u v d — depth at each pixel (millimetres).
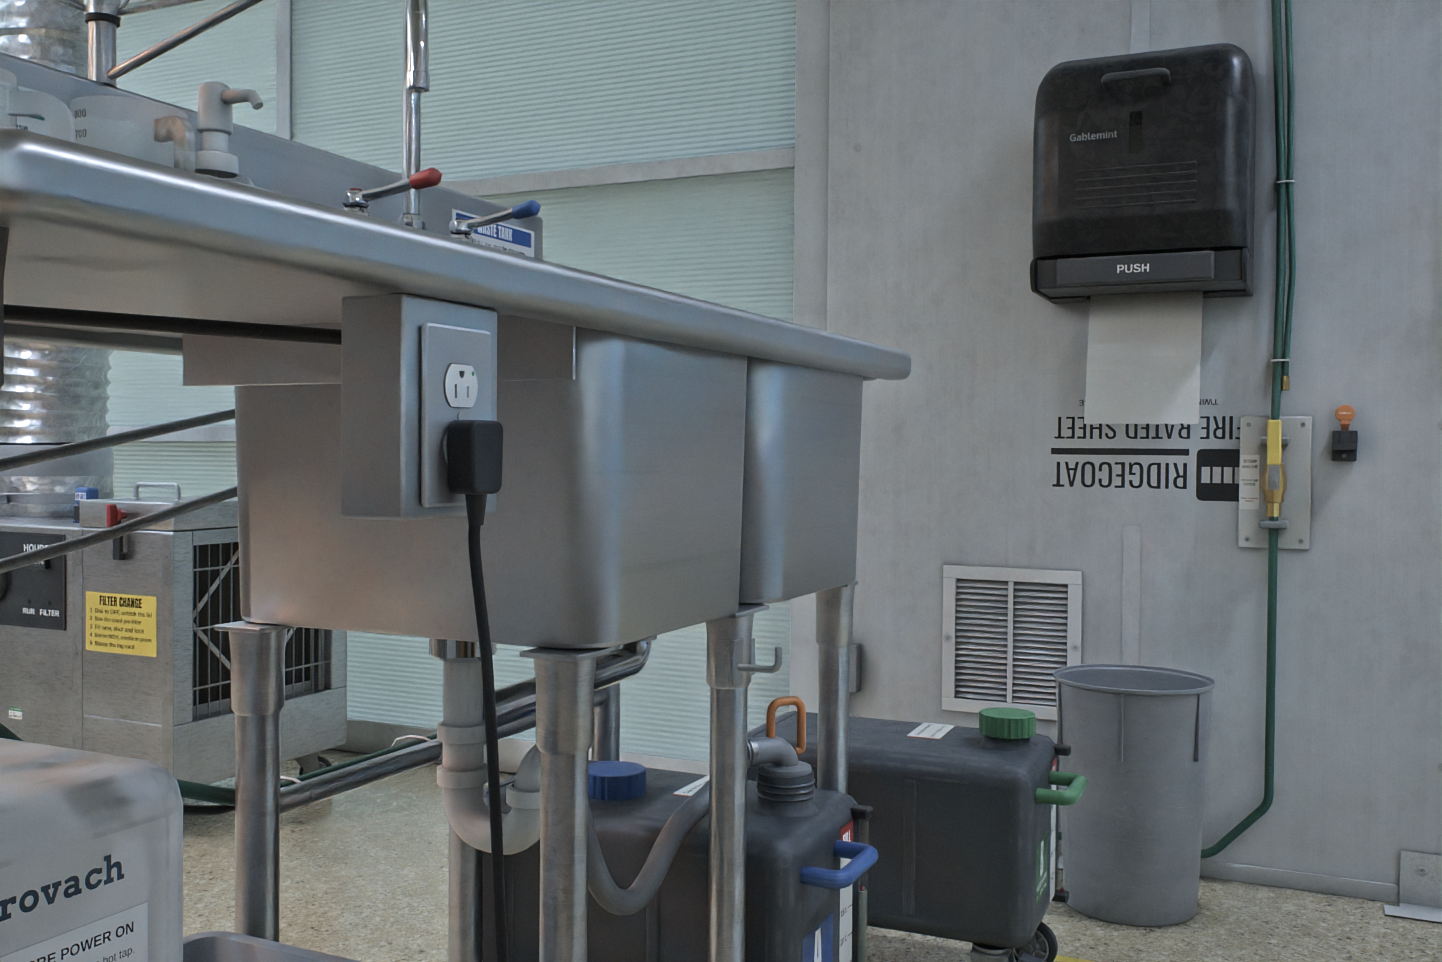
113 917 826
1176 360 2336
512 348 1050
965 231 2594
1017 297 2553
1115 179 2234
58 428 2950
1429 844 2264
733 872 1387
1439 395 2248
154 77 3620
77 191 561
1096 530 2495
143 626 2582
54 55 2939
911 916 1829
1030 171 2539
